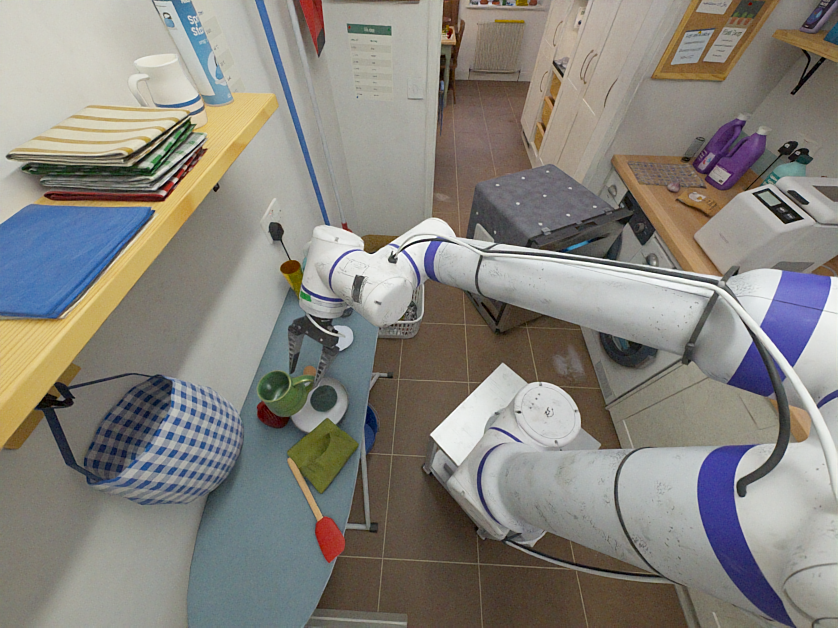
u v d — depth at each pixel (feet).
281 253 3.595
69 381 1.436
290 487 2.504
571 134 7.909
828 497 0.541
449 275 1.606
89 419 1.581
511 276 1.318
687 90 4.934
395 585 4.296
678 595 4.239
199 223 2.286
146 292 1.875
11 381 0.827
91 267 1.047
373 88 5.101
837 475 0.520
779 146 4.744
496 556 4.498
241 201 2.787
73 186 1.284
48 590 1.434
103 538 1.677
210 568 2.195
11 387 0.816
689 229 4.461
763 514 0.616
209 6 2.289
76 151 1.198
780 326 0.744
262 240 3.169
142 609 1.938
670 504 0.798
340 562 4.440
